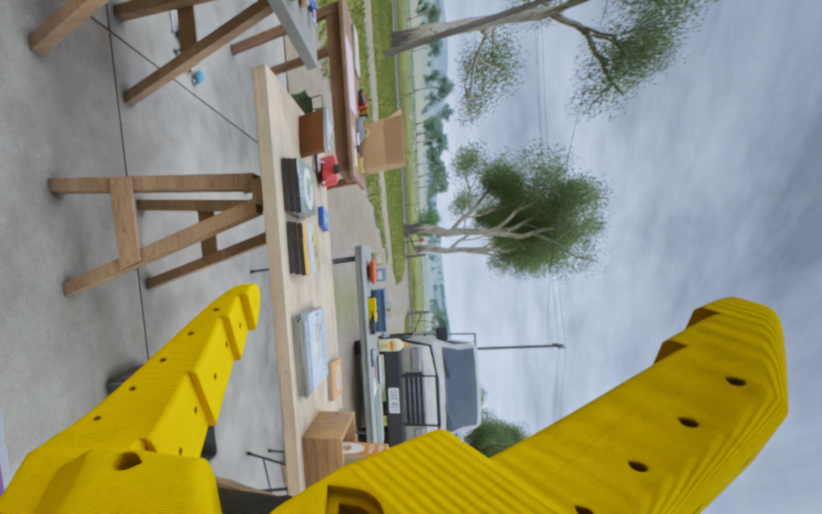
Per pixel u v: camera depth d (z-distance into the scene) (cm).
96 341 175.4
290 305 120.5
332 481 5.0
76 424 9.1
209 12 289.9
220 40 177.2
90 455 6.7
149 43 221.4
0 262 137.1
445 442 5.2
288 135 126.8
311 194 129.0
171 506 5.5
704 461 5.3
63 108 164.8
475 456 5.0
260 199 118.5
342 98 291.6
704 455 5.3
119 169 194.2
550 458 5.8
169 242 136.8
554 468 5.6
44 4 158.6
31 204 149.1
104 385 178.6
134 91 197.5
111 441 8.2
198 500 5.5
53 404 153.8
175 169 239.4
